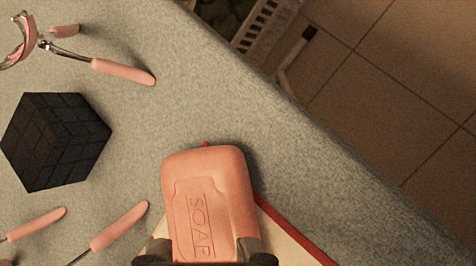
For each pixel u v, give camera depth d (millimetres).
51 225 368
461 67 911
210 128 276
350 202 220
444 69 930
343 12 1072
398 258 205
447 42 930
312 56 1113
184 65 293
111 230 283
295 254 234
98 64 286
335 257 223
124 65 299
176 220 252
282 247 239
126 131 322
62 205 361
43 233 374
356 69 1043
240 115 263
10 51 430
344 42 1065
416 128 954
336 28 1080
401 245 205
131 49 326
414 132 956
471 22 906
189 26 295
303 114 246
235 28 1161
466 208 887
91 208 339
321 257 226
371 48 1025
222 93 273
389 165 982
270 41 1182
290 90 971
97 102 344
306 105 1112
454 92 915
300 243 233
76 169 325
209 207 239
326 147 231
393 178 975
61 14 383
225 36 1185
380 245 210
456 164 903
